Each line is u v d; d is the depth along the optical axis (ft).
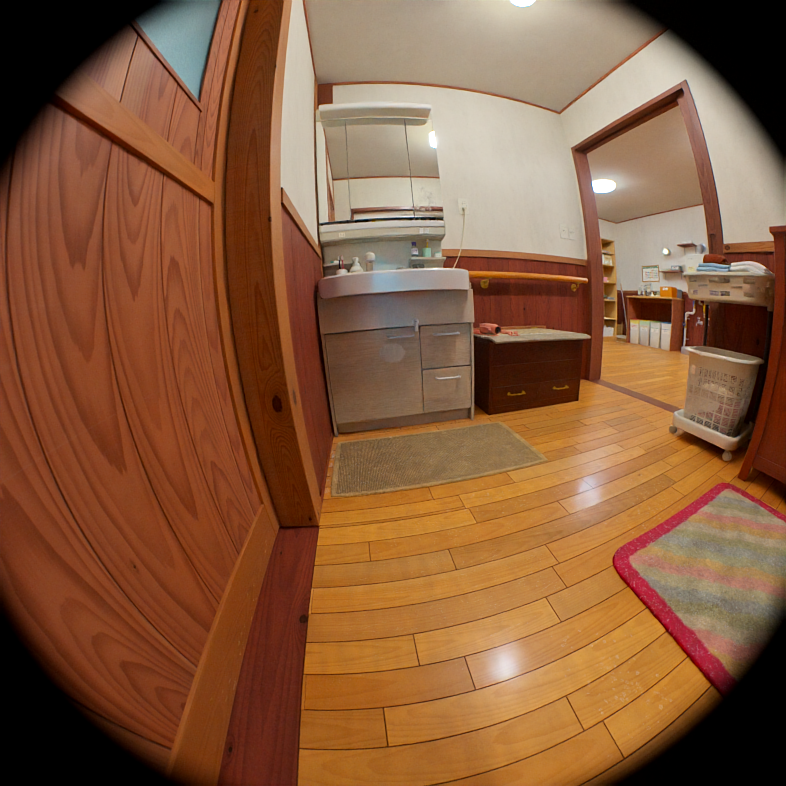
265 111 1.539
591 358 6.448
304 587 1.839
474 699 0.937
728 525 1.347
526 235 5.677
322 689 1.041
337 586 1.863
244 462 2.085
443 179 5.150
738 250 2.031
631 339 13.149
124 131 0.570
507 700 0.887
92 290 0.671
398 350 4.443
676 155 4.618
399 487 3.151
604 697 0.703
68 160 0.381
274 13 1.110
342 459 3.878
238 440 2.039
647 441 3.267
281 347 2.121
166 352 1.215
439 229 5.033
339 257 4.857
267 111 1.543
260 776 0.463
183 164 1.103
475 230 5.538
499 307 6.029
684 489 2.094
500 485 2.996
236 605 1.344
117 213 0.725
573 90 3.701
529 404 5.128
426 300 4.226
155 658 0.578
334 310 4.095
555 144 5.054
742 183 1.542
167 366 1.221
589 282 5.994
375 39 2.868
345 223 5.016
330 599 1.738
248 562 1.700
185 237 1.327
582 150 4.899
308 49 2.743
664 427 3.540
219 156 1.517
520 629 1.339
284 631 1.431
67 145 0.349
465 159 5.052
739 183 1.590
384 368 4.489
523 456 3.503
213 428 1.670
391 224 4.889
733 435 2.238
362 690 1.050
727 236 2.168
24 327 0.379
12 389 0.341
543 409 5.060
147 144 0.747
